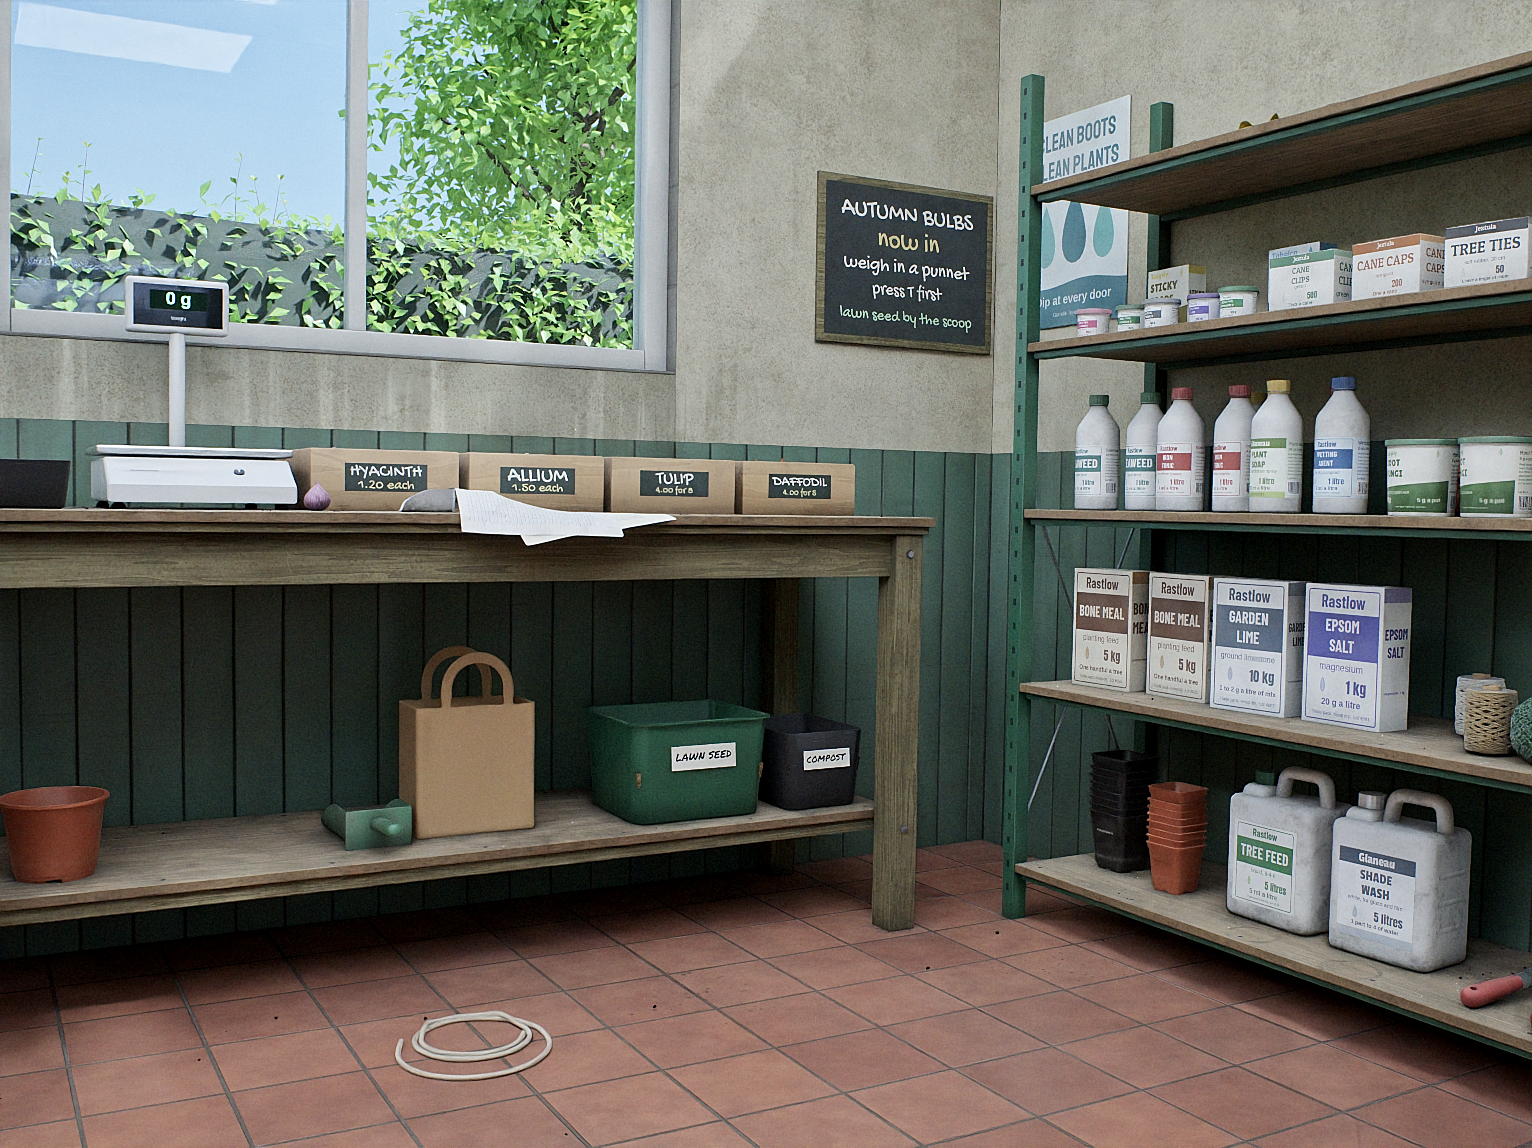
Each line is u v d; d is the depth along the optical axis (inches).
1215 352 113.77
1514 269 82.13
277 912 112.97
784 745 114.80
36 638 103.56
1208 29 119.37
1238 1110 80.98
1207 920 102.41
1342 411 95.23
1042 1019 95.40
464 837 104.43
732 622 131.72
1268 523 95.05
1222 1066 87.48
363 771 115.79
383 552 94.25
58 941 105.25
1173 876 108.89
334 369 113.04
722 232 129.16
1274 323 94.85
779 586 130.06
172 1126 76.66
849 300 135.39
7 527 82.27
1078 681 117.03
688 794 110.64
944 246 140.43
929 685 143.01
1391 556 104.83
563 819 110.94
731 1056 88.29
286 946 108.30
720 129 128.53
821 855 137.75
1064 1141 76.84
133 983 99.20
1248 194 113.53
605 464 111.23
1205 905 106.32
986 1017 95.68
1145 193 114.03
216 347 108.62
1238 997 100.04
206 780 109.88
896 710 113.99
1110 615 113.92
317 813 111.44
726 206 129.22
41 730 104.02
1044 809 138.87
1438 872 90.35
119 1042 88.34
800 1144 76.14
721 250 129.21
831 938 112.85
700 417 129.04
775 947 110.34
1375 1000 88.47
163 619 107.76
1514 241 82.08
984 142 142.93
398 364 115.51
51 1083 81.82
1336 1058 88.83
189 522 87.22
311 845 101.12
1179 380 122.92
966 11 141.07
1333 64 108.52
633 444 126.03
